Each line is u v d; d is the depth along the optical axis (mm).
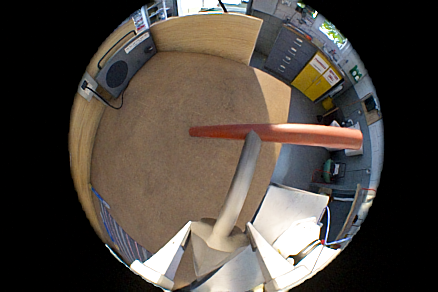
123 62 116
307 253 63
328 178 876
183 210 150
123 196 133
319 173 1070
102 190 113
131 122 173
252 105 201
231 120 191
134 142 165
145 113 180
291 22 439
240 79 215
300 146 1118
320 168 1088
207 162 172
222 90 203
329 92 879
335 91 782
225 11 129
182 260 110
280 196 222
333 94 860
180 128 180
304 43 520
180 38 188
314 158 1108
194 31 160
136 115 177
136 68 191
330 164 911
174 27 135
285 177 1024
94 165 121
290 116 1191
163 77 203
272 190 224
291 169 1048
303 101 1294
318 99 1194
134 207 133
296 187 1007
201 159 173
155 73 206
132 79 200
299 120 1198
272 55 1013
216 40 189
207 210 155
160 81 200
